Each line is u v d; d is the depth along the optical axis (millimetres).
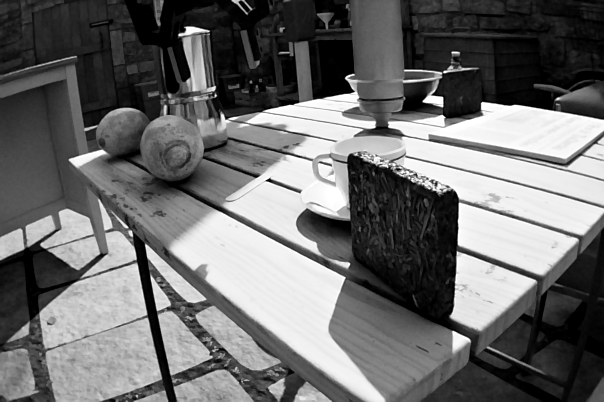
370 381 214
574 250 314
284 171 542
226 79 5930
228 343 1407
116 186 550
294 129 749
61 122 1935
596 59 2337
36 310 1617
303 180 505
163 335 1461
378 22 627
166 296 1695
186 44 615
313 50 4809
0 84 1527
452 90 730
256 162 588
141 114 689
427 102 897
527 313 1373
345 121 775
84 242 2218
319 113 862
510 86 2485
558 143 541
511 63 2461
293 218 411
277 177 523
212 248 368
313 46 4788
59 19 4879
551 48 2615
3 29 4478
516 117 696
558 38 2549
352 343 244
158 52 623
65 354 1358
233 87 6011
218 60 6221
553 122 654
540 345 1214
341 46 4428
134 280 1822
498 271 294
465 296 272
